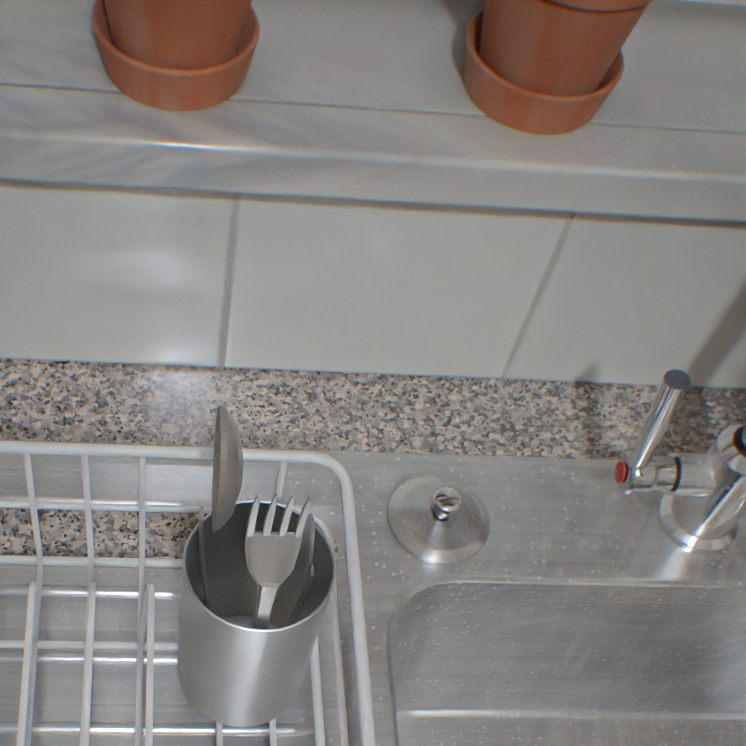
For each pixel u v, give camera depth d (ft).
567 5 1.689
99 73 1.882
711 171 1.918
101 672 2.081
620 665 2.570
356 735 2.052
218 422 1.533
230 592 1.983
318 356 2.430
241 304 2.283
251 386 2.441
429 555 2.238
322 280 2.232
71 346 2.375
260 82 1.914
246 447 2.357
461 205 1.950
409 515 2.273
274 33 1.985
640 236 2.158
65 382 2.394
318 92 1.916
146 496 2.261
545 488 2.374
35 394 2.370
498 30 1.818
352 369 2.471
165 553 2.208
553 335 2.396
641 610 2.368
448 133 1.897
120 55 1.784
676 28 2.118
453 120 1.916
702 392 2.568
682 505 2.295
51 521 2.218
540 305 2.315
